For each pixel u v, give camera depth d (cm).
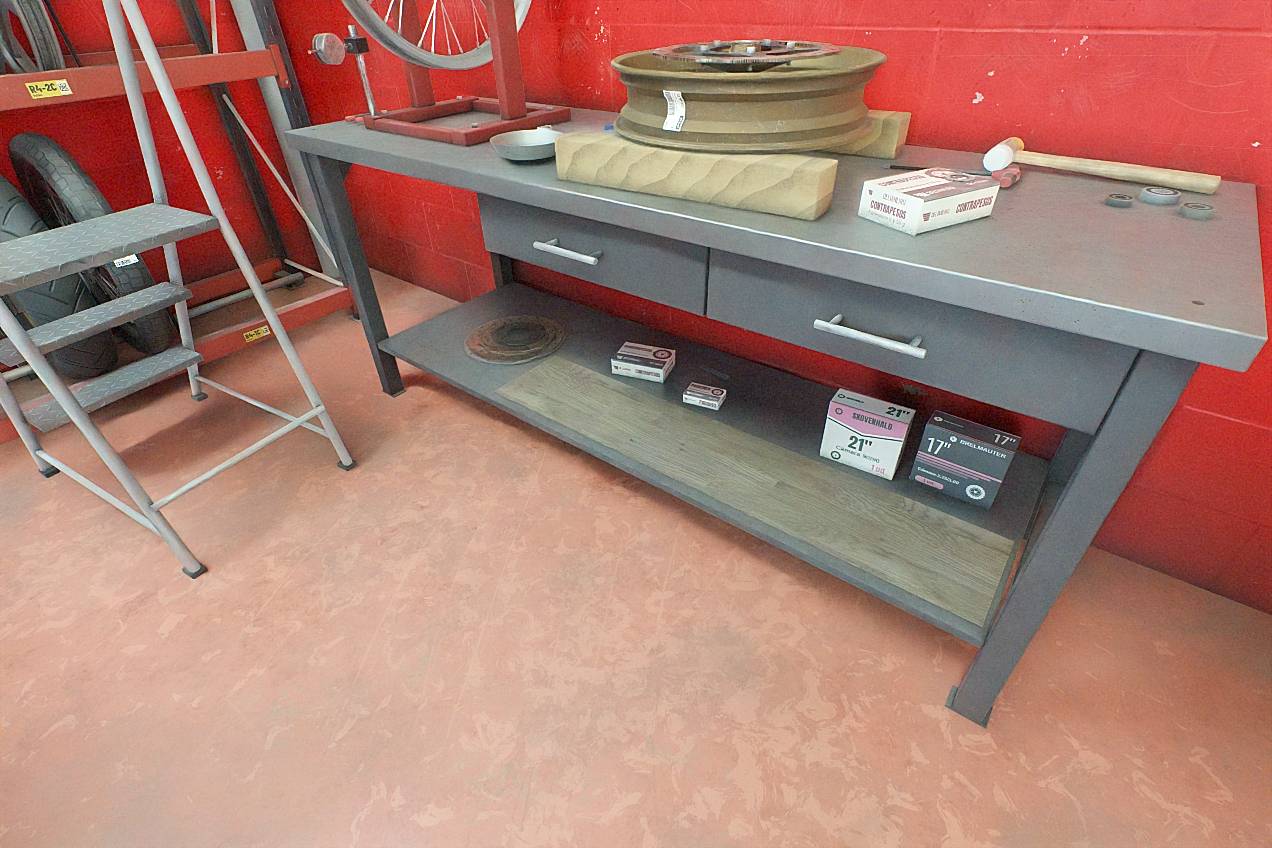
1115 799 98.2
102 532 153.8
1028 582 88.8
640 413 153.6
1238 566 124.1
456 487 163.5
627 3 147.5
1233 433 114.0
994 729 107.7
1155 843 93.2
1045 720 108.7
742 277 94.2
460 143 134.7
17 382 215.0
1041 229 82.6
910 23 114.6
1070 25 101.2
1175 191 89.9
